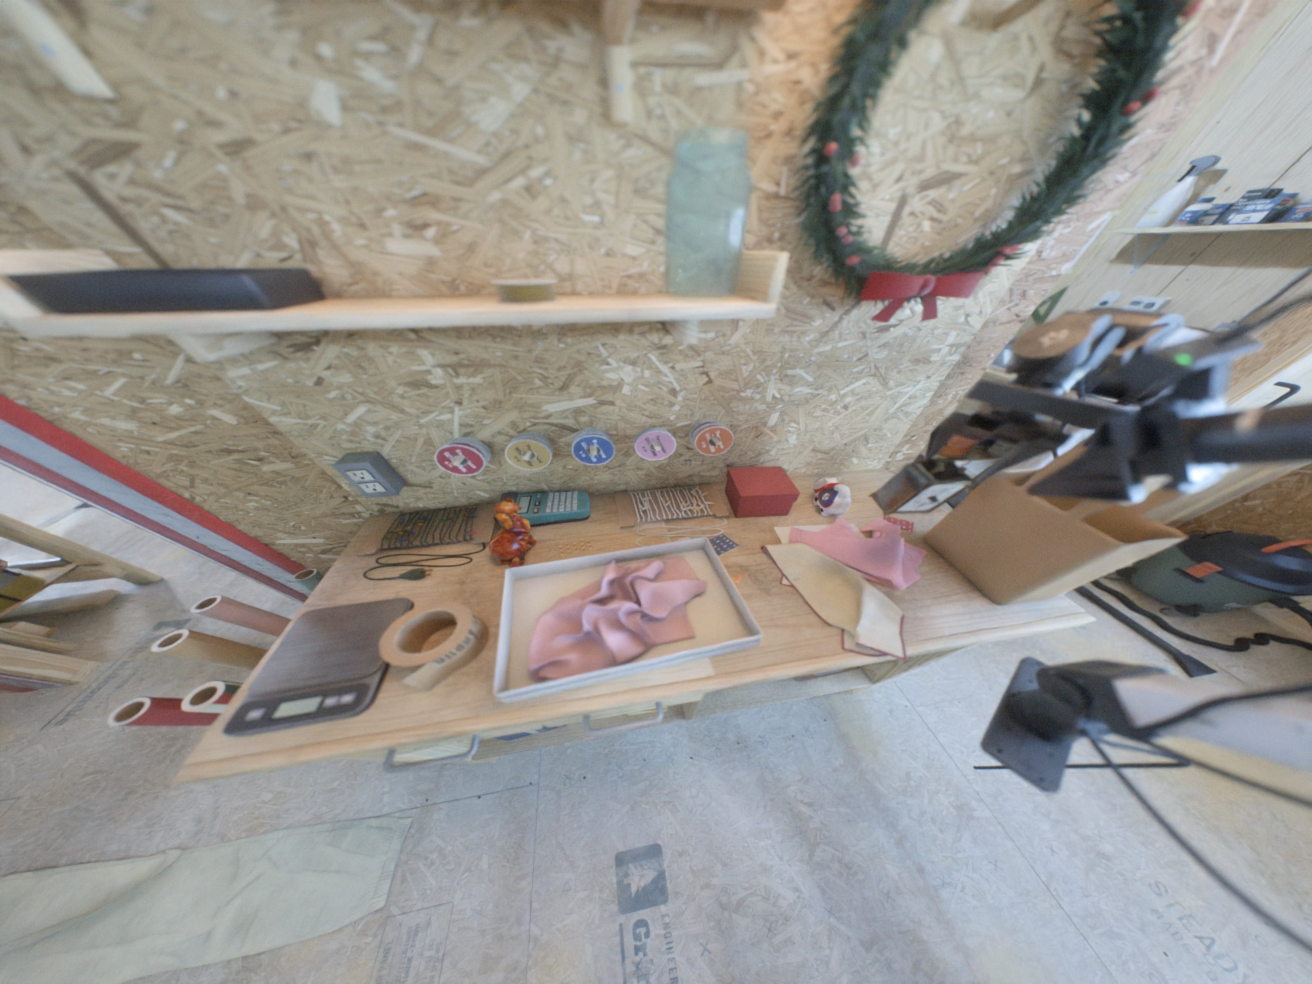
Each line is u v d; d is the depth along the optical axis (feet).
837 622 1.796
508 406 2.035
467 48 1.059
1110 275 5.597
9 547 5.843
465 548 2.278
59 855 2.890
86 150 1.092
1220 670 4.184
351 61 1.044
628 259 1.557
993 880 2.788
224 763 1.327
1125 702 1.096
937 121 1.363
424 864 2.853
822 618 1.834
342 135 1.151
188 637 2.152
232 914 2.621
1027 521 1.713
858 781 3.304
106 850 2.915
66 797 3.194
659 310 1.337
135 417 1.808
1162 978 2.415
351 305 1.310
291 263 1.382
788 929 2.585
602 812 3.118
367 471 2.051
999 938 2.551
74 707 3.818
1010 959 2.476
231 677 4.084
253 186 1.207
